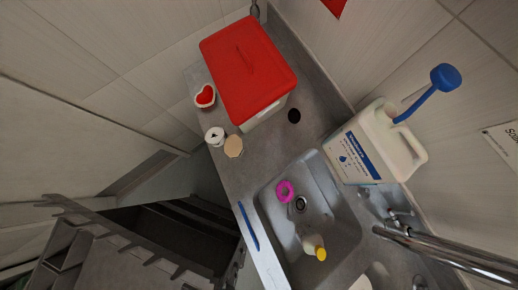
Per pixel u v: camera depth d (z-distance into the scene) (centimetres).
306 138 57.6
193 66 68.6
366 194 50.5
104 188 116.7
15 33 31.3
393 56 30.8
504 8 16.3
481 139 22.8
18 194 71.9
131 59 52.3
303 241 50.4
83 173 91.0
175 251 61.5
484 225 26.8
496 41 17.8
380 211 49.4
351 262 45.1
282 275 44.3
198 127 118.3
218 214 98.9
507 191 22.1
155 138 94.7
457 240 32.9
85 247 38.8
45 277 35.2
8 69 34.4
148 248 30.5
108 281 37.7
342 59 44.6
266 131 58.6
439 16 21.8
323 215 67.6
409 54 27.9
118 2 39.2
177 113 90.7
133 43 49.0
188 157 144.7
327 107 61.3
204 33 63.2
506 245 24.7
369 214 49.2
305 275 50.8
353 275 44.0
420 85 28.3
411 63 28.2
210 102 59.4
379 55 33.6
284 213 68.1
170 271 34.2
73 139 70.7
